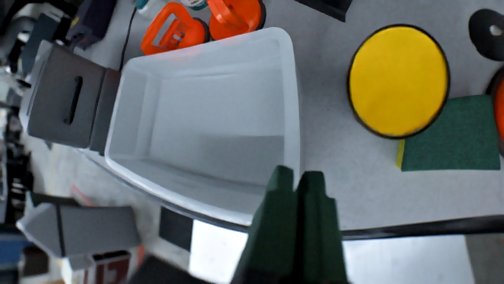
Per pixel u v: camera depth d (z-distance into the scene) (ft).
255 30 1.002
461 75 0.253
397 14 0.563
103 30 2.444
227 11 0.840
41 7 4.707
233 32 1.031
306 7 0.898
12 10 2.751
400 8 0.561
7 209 3.401
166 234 2.318
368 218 0.241
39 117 0.697
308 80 0.719
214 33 1.127
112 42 2.192
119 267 1.692
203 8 1.390
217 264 0.548
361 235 0.212
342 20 0.725
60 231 1.506
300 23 0.879
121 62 1.763
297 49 0.825
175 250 1.969
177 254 1.882
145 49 1.085
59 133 0.744
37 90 0.752
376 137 0.416
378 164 0.351
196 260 0.618
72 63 0.970
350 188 0.365
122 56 1.815
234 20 0.875
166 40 1.205
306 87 0.709
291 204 0.172
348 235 0.240
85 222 2.055
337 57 0.682
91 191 4.212
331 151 0.502
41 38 3.262
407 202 0.187
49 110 0.758
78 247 1.435
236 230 0.486
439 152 0.180
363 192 0.322
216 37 1.110
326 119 0.586
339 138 0.511
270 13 1.027
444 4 0.396
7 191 4.088
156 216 2.737
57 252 1.094
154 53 1.128
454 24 0.336
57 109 0.796
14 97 28.704
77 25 2.330
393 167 0.303
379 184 0.301
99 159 1.254
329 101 0.616
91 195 4.102
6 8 2.392
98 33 2.365
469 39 0.264
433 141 0.212
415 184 0.206
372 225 0.214
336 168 0.450
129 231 2.482
